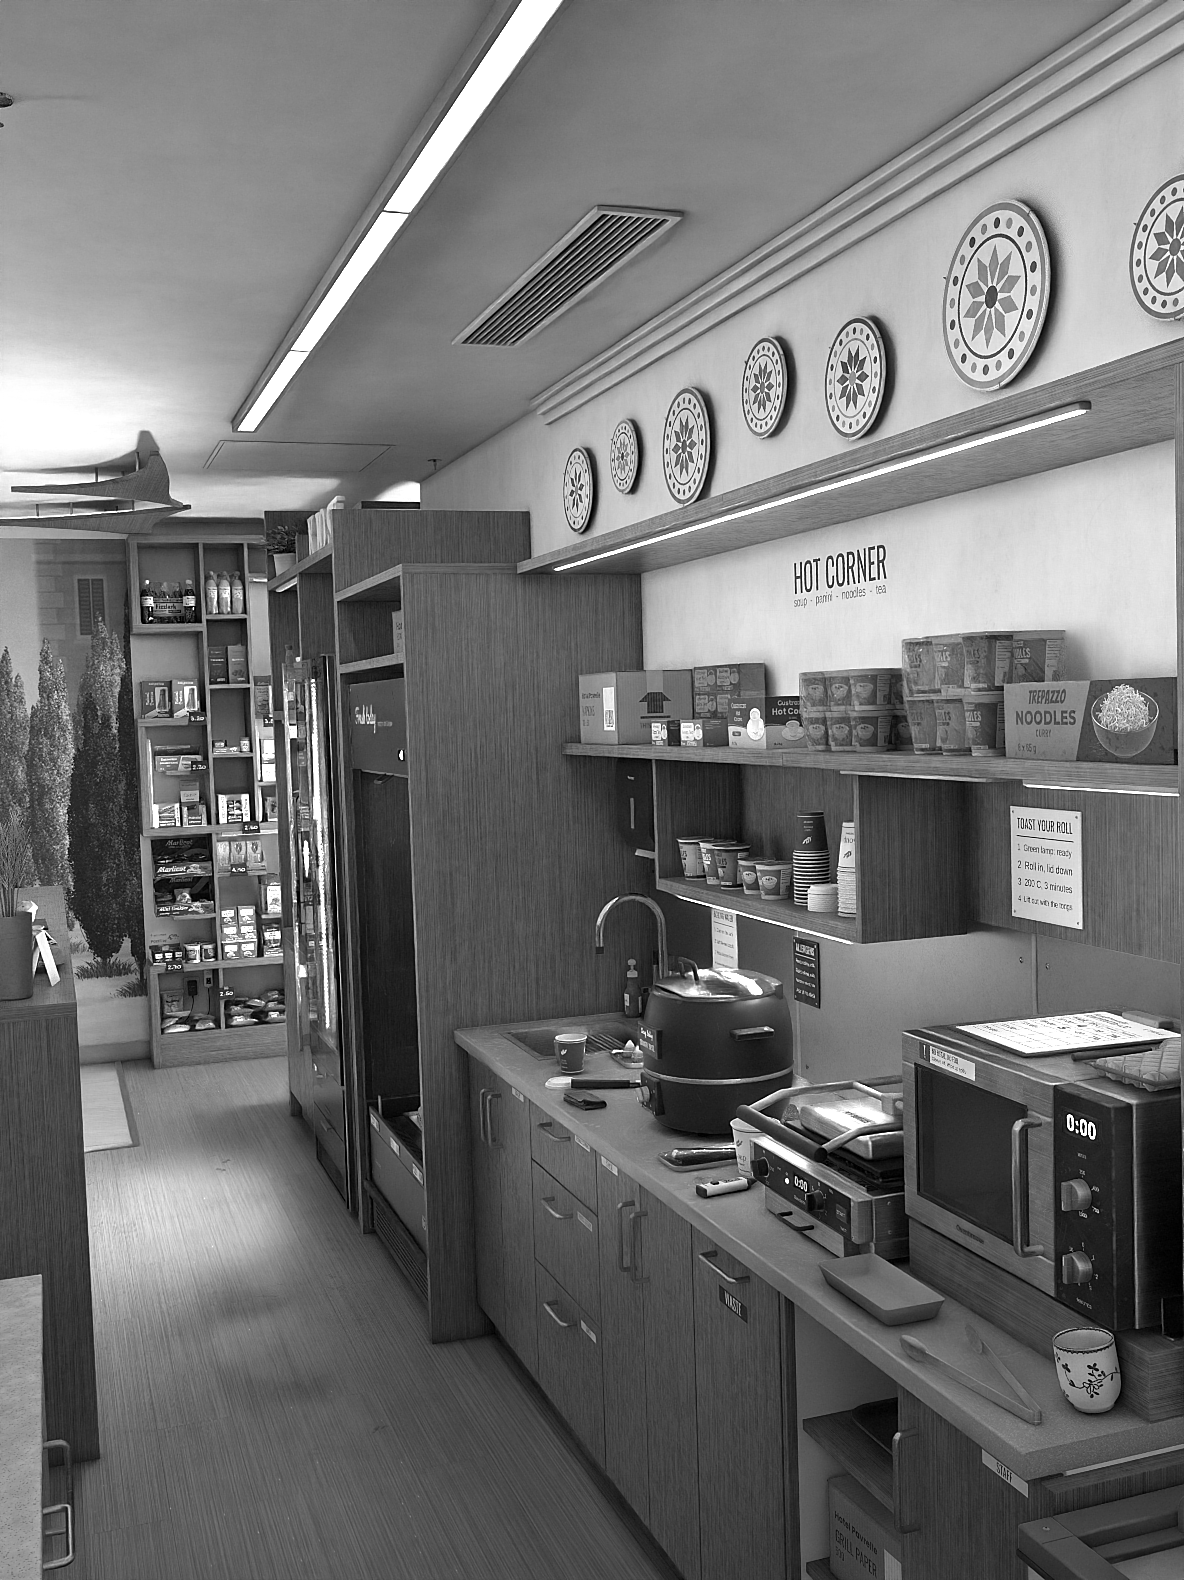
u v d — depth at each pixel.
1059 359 2.717
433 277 3.806
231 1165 6.360
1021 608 2.835
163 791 8.401
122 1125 7.047
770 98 2.745
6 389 4.917
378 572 5.464
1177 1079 1.995
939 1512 2.143
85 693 8.243
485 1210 4.391
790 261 3.592
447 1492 3.639
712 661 4.147
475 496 6.324
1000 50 2.572
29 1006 3.757
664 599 4.442
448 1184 4.488
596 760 4.584
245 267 3.670
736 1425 2.790
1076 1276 2.000
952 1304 2.339
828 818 3.575
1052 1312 2.119
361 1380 4.266
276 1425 4.012
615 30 2.448
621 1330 3.351
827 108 2.800
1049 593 2.754
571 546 4.010
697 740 3.737
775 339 3.737
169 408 5.299
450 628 4.417
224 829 8.225
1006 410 2.203
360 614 5.363
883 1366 2.191
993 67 2.640
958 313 2.950
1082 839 2.701
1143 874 2.555
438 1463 3.781
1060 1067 2.145
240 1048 8.305
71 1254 3.816
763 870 3.449
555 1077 3.802
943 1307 2.329
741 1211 2.798
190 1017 8.379
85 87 2.602
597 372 4.779
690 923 4.379
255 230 3.394
